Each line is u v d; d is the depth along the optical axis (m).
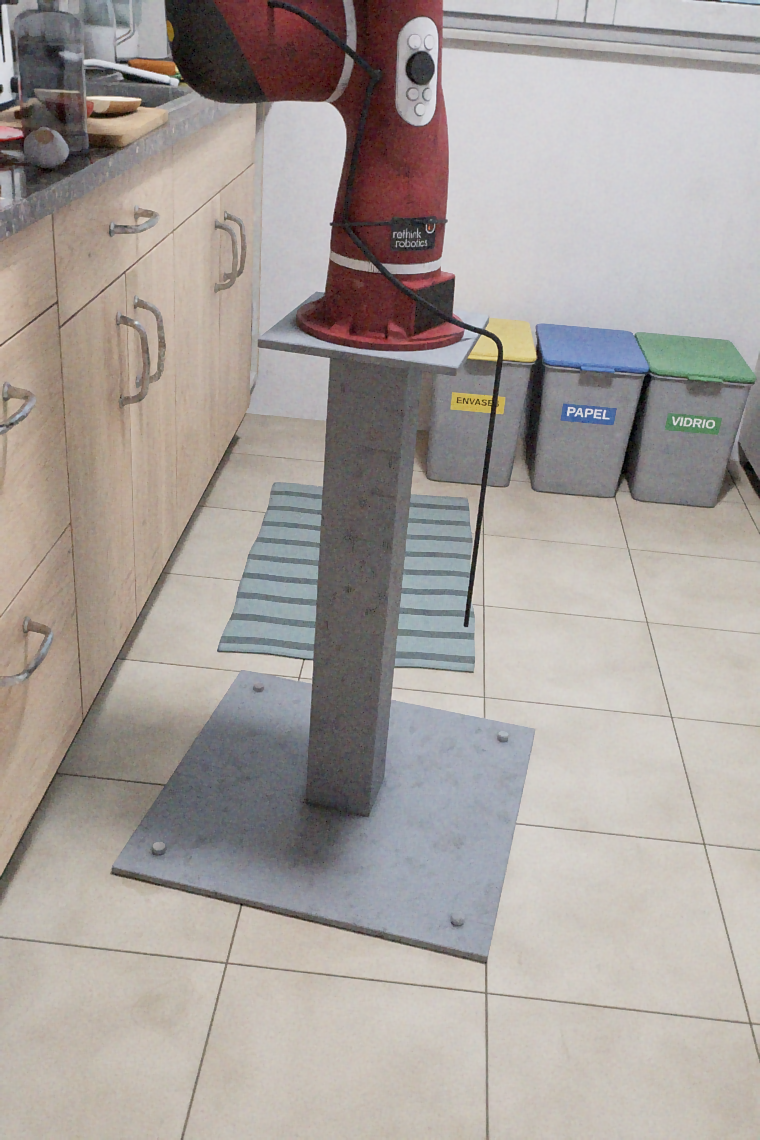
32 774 1.485
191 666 2.065
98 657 1.743
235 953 1.480
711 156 2.803
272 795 1.743
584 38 2.748
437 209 1.320
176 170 1.918
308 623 2.220
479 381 2.741
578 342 2.834
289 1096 1.300
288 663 2.095
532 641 2.228
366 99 1.246
